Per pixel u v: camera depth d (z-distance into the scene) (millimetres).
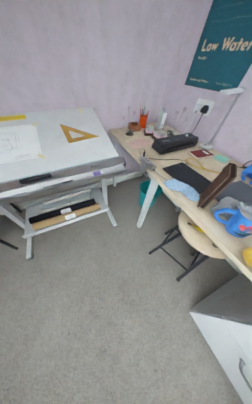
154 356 721
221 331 591
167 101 1167
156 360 711
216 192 452
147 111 1170
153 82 1012
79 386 651
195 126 995
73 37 691
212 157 825
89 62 786
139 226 1240
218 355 665
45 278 968
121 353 726
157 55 896
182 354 727
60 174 603
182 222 690
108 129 1147
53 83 790
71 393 638
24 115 759
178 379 670
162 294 912
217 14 695
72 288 928
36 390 642
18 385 651
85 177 623
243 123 732
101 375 675
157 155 833
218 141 878
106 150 728
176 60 964
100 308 856
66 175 605
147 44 832
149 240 1183
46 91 804
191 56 876
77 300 883
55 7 605
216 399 632
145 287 939
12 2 555
